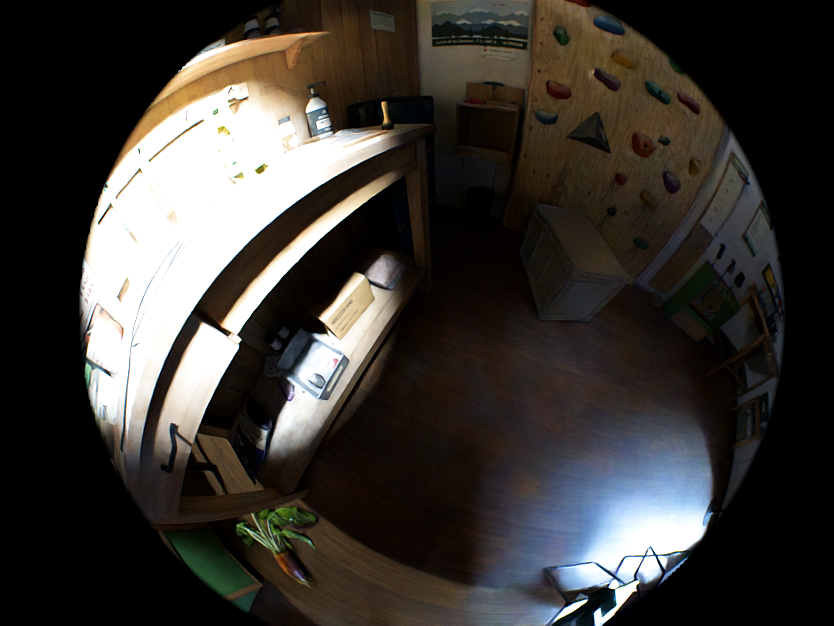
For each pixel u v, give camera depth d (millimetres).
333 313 710
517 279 1253
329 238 964
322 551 445
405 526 577
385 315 882
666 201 577
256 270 273
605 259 783
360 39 298
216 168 289
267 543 344
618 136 521
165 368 118
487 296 1186
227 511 191
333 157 290
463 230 1524
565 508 553
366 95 612
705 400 587
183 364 152
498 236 1486
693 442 463
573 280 784
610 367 911
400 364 986
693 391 679
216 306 215
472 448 771
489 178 1291
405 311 1144
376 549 496
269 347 830
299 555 394
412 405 882
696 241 566
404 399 897
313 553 425
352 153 304
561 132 717
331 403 684
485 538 528
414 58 601
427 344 1039
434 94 860
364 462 739
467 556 476
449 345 1033
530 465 705
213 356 211
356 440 791
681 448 494
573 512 529
